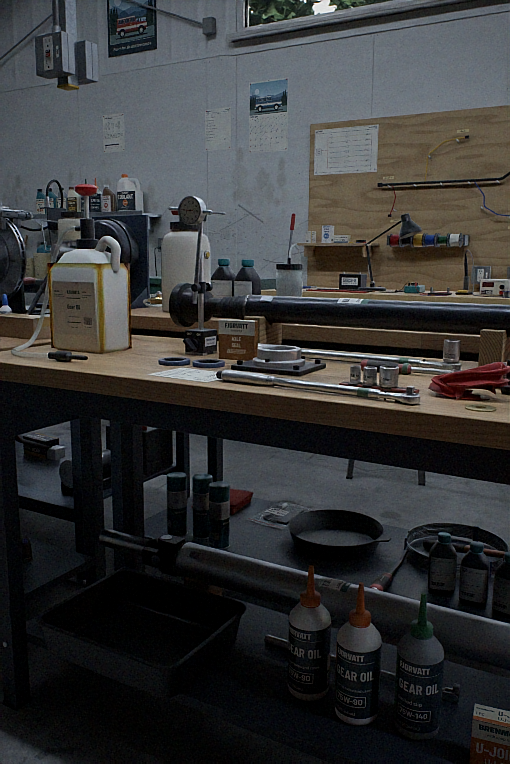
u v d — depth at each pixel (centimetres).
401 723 128.3
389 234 425.4
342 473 345.6
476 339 151.7
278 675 147.5
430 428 98.1
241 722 134.2
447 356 131.8
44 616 155.5
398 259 424.9
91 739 153.2
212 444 263.6
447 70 395.2
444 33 392.9
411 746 126.1
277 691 142.0
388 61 411.2
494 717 119.1
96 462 201.3
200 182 490.3
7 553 155.8
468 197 398.5
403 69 407.5
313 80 436.5
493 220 393.6
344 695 131.0
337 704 133.0
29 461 276.8
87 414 136.6
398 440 104.6
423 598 125.9
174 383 120.1
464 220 401.6
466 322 136.9
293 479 335.6
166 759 147.3
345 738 128.1
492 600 174.0
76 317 156.1
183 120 489.4
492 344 132.7
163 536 181.3
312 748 126.6
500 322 133.6
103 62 517.3
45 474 260.4
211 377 124.5
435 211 409.2
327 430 110.4
